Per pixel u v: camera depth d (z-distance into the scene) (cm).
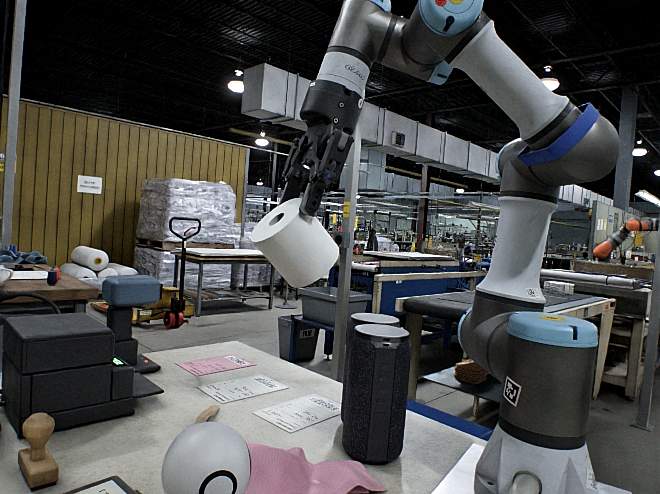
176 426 63.9
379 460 57.0
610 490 52.2
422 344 506.1
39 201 653.1
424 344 506.8
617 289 348.1
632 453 266.3
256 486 48.4
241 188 899.0
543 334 45.2
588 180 48.4
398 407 57.3
